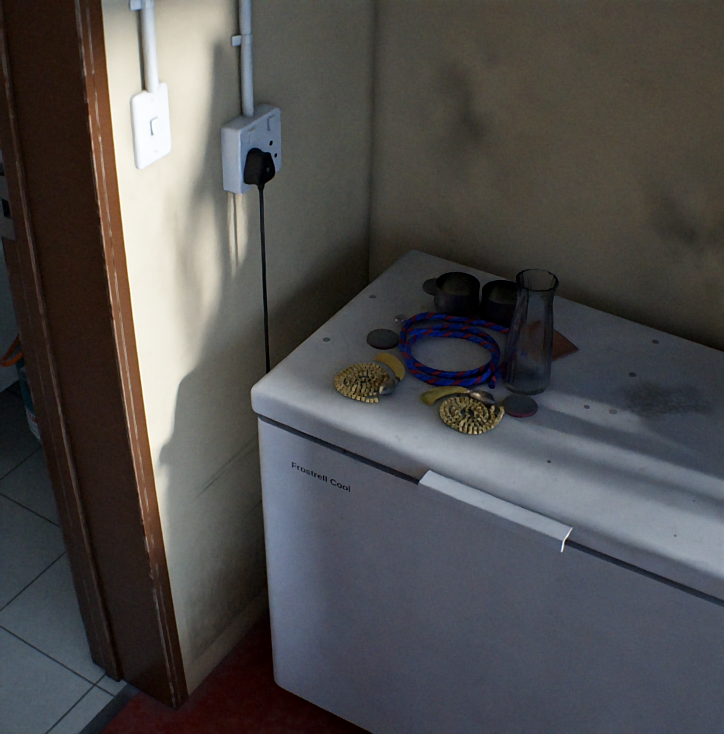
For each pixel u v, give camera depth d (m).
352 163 2.207
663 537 1.586
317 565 2.021
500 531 1.723
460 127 2.118
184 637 2.250
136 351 1.785
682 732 1.747
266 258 2.047
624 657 1.725
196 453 2.059
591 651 1.758
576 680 1.815
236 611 2.421
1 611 2.522
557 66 1.941
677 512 1.628
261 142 1.836
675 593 1.597
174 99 1.655
